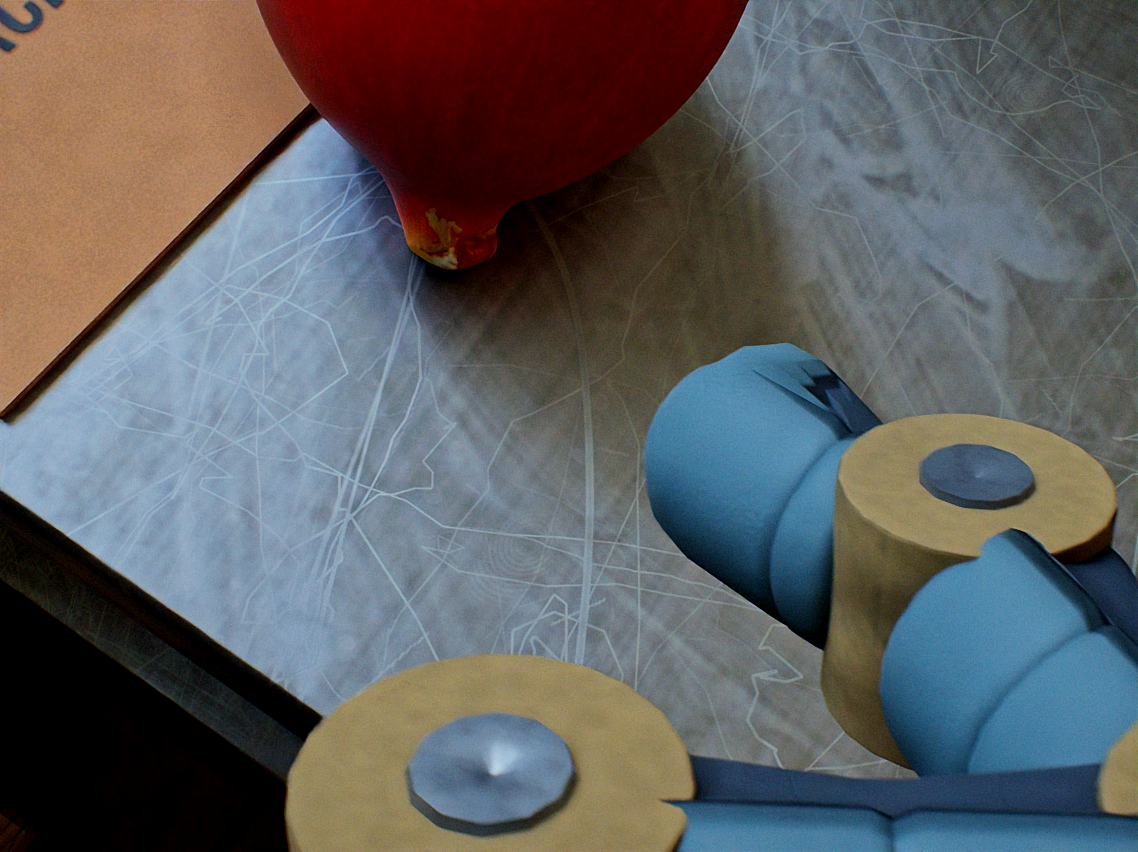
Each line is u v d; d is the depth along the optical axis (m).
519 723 0.064
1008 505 0.094
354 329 0.249
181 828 1.087
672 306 0.256
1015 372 0.260
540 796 0.060
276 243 0.251
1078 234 0.268
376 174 0.256
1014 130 0.271
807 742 0.241
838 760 0.240
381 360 0.248
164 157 0.250
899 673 0.091
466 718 0.064
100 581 0.247
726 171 0.263
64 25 0.254
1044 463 0.098
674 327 0.255
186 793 1.093
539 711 0.065
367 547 0.240
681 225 0.260
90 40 0.254
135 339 0.244
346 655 0.236
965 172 0.268
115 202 0.247
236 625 0.235
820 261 0.261
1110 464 0.258
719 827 0.060
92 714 1.099
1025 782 0.064
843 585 0.097
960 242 0.265
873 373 0.257
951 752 0.086
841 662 0.100
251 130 0.253
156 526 0.238
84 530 0.236
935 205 0.266
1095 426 0.259
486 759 0.062
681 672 0.241
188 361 0.245
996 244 0.266
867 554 0.094
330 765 0.062
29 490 0.237
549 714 0.065
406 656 0.237
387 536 0.241
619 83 0.212
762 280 0.259
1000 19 0.277
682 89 0.222
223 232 0.250
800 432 0.103
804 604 0.101
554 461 0.247
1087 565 0.091
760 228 0.261
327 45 0.212
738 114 0.266
